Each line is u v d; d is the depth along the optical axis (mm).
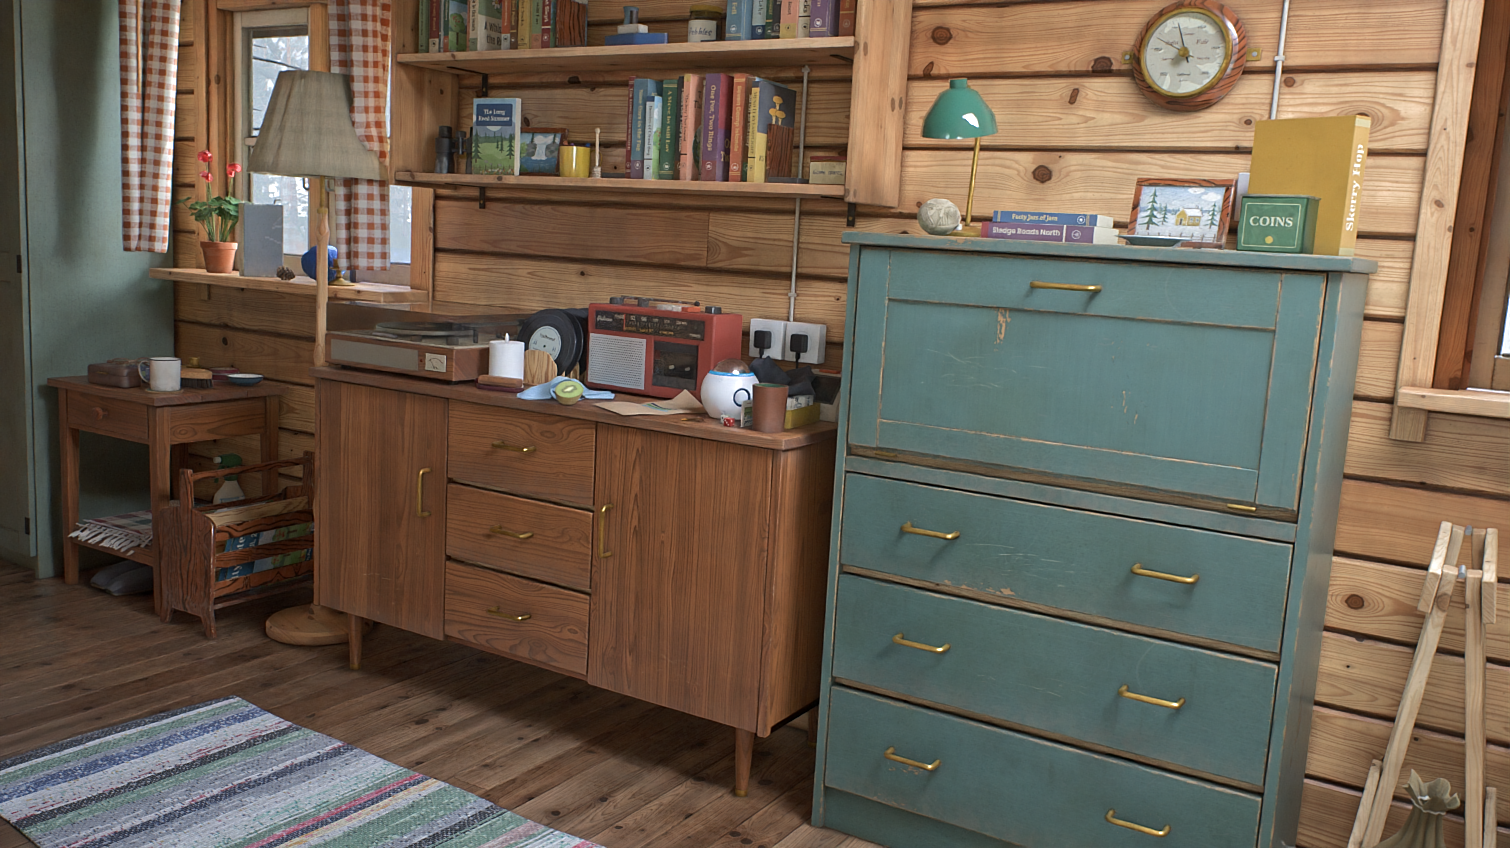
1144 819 2008
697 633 2402
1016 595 2085
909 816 2246
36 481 3546
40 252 3475
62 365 3568
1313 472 1825
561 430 2532
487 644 2701
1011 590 2089
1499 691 2079
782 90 2575
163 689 2826
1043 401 2027
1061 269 1986
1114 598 1998
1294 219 1879
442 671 3038
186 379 3434
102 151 3590
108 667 2940
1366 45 2089
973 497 2108
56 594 3462
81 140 3534
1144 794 2004
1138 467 1954
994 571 2101
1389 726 2173
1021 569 2076
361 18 2965
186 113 3747
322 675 2967
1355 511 2168
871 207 2595
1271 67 2171
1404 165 2078
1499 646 2073
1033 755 2097
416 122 3054
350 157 2988
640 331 2686
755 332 2706
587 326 2840
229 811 2260
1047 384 2021
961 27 2454
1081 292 1973
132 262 3711
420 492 2717
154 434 3259
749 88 2530
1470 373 2101
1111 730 2022
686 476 2380
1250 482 1868
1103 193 2342
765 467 2284
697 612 2397
